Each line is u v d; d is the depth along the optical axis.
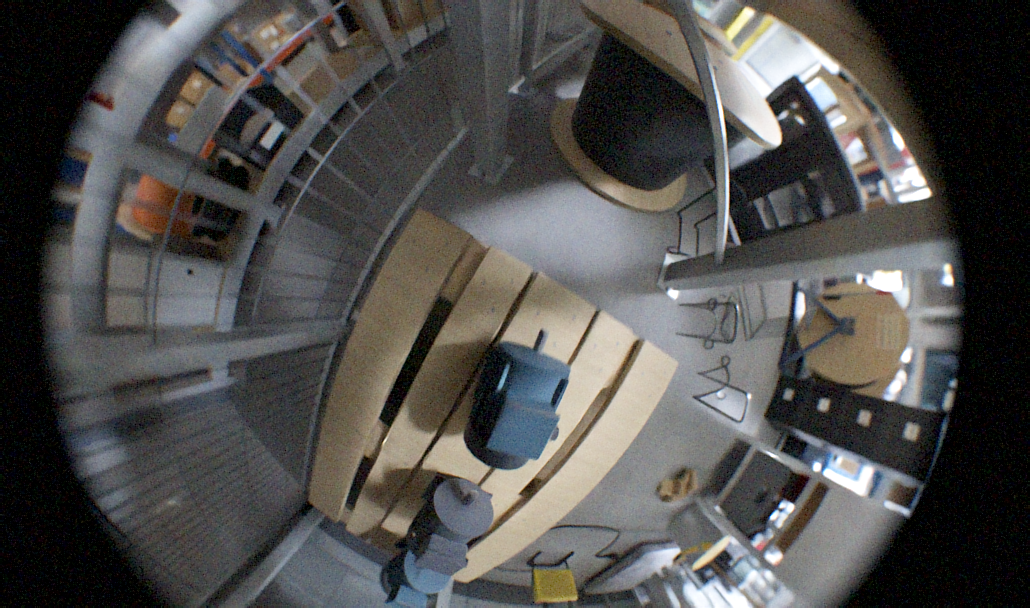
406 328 0.371
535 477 0.469
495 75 0.226
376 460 0.358
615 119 0.334
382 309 0.372
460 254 0.379
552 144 0.535
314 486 0.350
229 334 0.149
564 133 0.515
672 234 0.523
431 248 0.377
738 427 0.490
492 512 0.280
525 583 0.458
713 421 0.495
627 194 0.507
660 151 0.331
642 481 0.489
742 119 0.124
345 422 0.362
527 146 0.534
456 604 0.294
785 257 0.151
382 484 0.355
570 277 0.518
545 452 0.360
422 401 0.365
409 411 0.364
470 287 0.374
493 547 0.344
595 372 0.367
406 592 0.173
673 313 0.514
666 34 0.133
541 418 0.203
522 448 0.201
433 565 0.169
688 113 0.205
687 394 0.502
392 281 0.375
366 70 0.147
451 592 0.349
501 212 0.525
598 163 0.497
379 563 0.363
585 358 0.368
